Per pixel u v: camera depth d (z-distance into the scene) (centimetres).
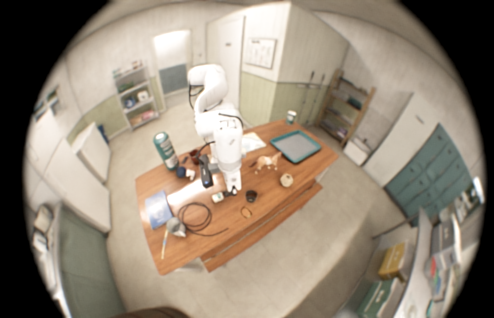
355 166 228.6
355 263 124.4
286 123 138.6
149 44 130.0
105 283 57.0
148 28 95.1
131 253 104.8
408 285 33.6
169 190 79.1
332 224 154.8
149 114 238.5
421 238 53.0
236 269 118.2
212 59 228.2
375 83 147.3
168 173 86.6
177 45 237.1
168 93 350.5
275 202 82.5
